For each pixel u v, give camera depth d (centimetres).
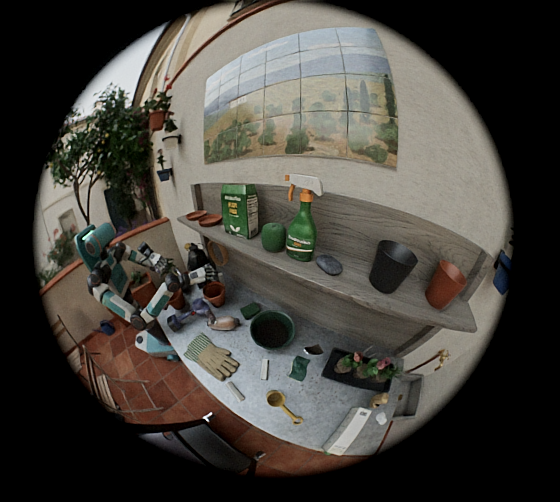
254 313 65.5
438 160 15.1
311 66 20.2
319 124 30.9
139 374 48.4
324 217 39.5
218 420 38.6
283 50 18.7
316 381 34.9
